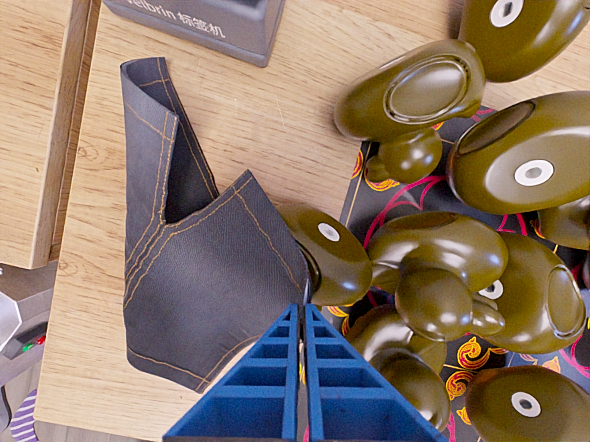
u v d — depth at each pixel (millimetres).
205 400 64
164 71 176
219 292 171
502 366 231
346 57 190
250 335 189
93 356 210
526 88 200
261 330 171
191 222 158
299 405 226
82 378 212
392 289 185
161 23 167
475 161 154
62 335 206
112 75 183
